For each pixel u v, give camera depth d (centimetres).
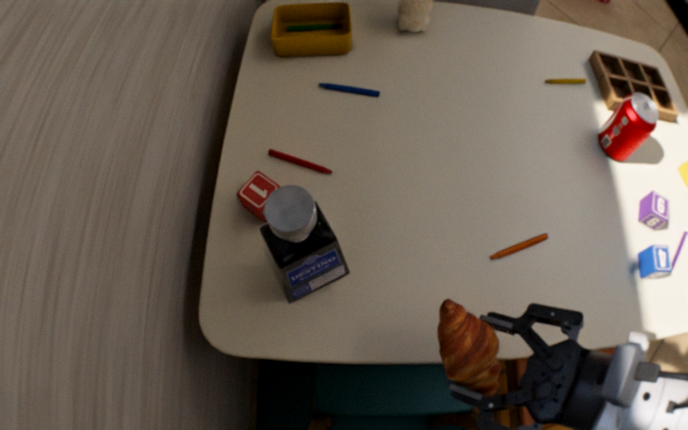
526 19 66.7
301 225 32.2
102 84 30.8
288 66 61.2
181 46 47.3
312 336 46.2
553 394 31.2
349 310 47.4
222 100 66.8
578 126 57.4
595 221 51.3
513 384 64.2
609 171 54.4
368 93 58.4
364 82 59.8
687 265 48.3
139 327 39.4
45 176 24.2
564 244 50.1
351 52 62.2
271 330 46.5
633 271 48.4
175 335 49.2
